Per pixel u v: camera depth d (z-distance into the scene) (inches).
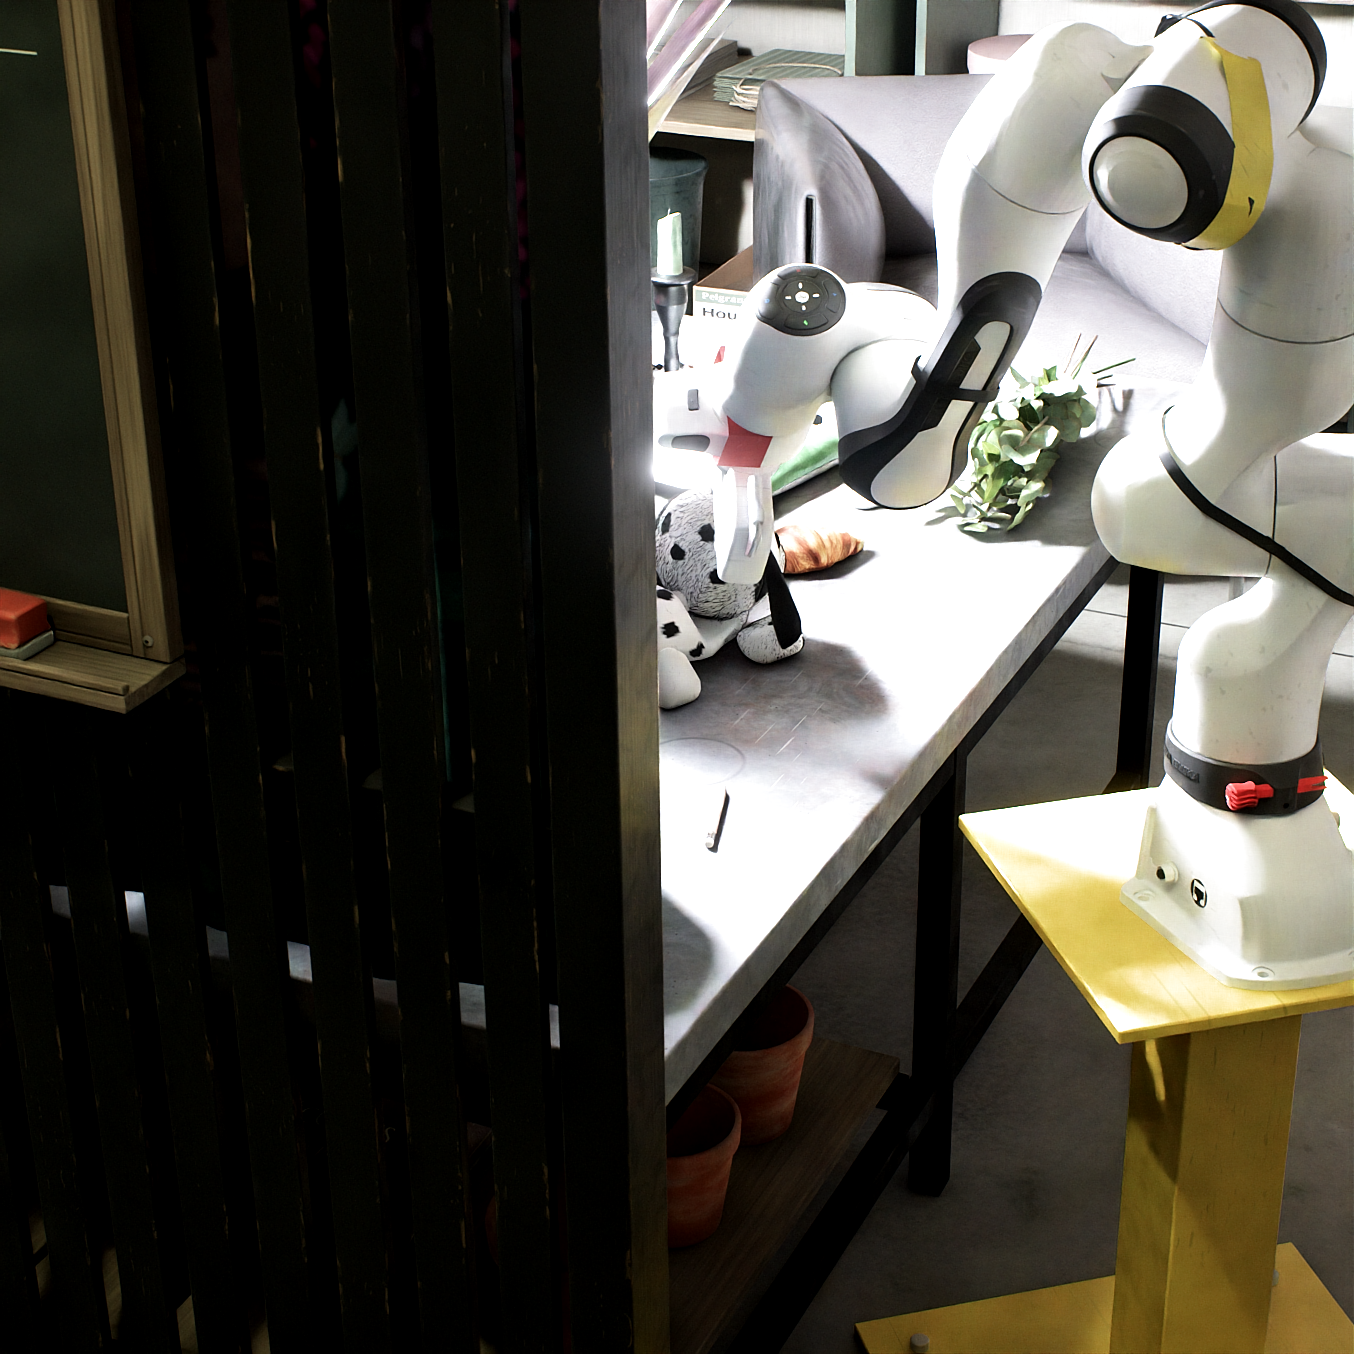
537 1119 67.27
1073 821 84.25
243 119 58.66
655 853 64.29
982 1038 114.19
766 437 80.27
